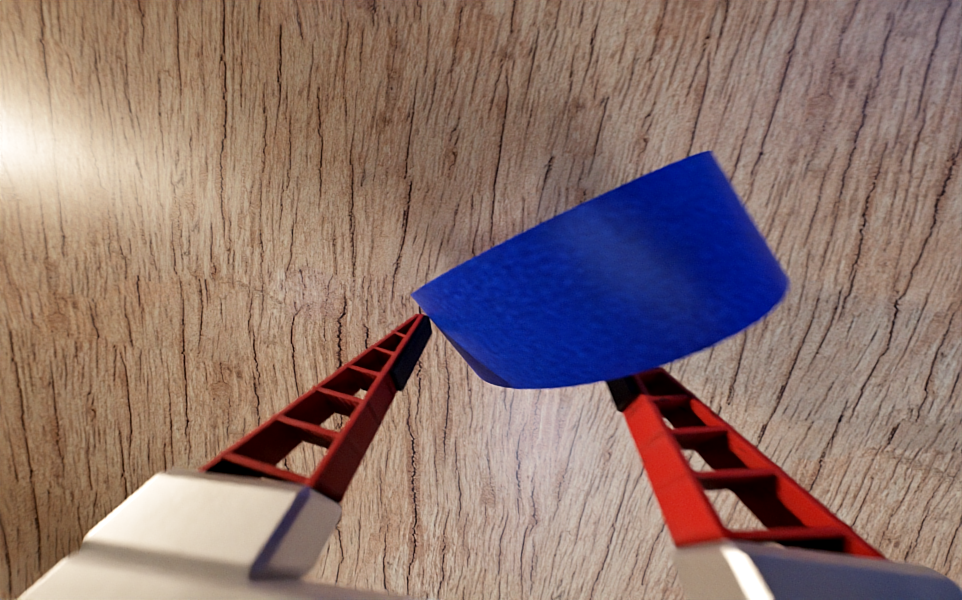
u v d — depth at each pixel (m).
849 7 0.143
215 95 0.156
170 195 0.166
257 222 0.168
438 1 0.146
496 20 0.147
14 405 0.193
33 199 0.168
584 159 0.158
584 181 0.160
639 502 0.198
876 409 0.182
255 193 0.165
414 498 0.201
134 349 0.184
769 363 0.178
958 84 0.148
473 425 0.189
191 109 0.157
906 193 0.158
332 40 0.150
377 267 0.171
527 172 0.160
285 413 0.057
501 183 0.161
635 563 0.207
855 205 0.160
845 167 0.157
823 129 0.153
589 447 0.191
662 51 0.148
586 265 0.054
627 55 0.149
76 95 0.157
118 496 0.205
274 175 0.163
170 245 0.171
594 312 0.057
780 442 0.188
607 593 0.213
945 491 0.192
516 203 0.163
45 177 0.165
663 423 0.056
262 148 0.160
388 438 0.192
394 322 0.177
